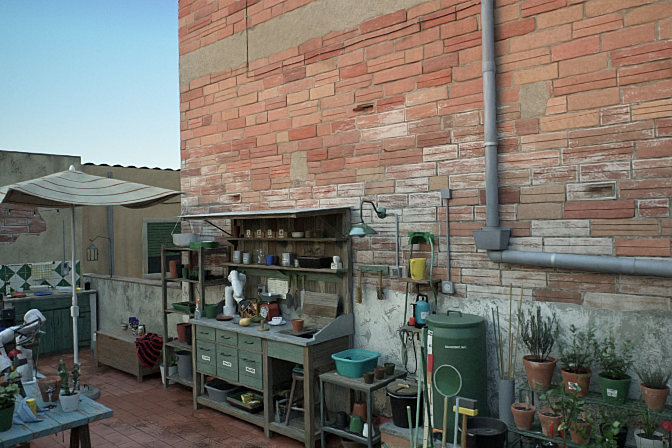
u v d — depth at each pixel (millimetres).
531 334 3236
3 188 5189
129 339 6077
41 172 7542
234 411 4584
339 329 4231
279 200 4997
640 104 2964
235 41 5412
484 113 3503
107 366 6567
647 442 2546
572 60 3208
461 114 3716
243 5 5324
